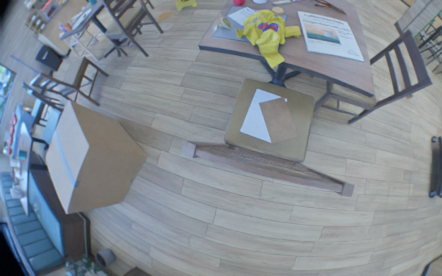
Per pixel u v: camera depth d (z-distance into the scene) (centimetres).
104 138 74.5
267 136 73.1
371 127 123.3
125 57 143.5
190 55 140.9
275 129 73.9
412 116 128.5
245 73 135.0
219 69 136.0
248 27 47.8
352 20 61.9
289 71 136.6
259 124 74.6
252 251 94.4
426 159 113.1
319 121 123.9
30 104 99.1
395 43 64.5
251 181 110.3
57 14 86.2
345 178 110.7
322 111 126.4
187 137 118.4
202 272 86.5
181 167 111.7
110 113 123.1
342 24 58.9
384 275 75.8
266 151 71.6
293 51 52.7
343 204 104.5
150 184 106.5
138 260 83.6
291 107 77.4
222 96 128.5
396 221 95.6
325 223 100.5
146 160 111.9
